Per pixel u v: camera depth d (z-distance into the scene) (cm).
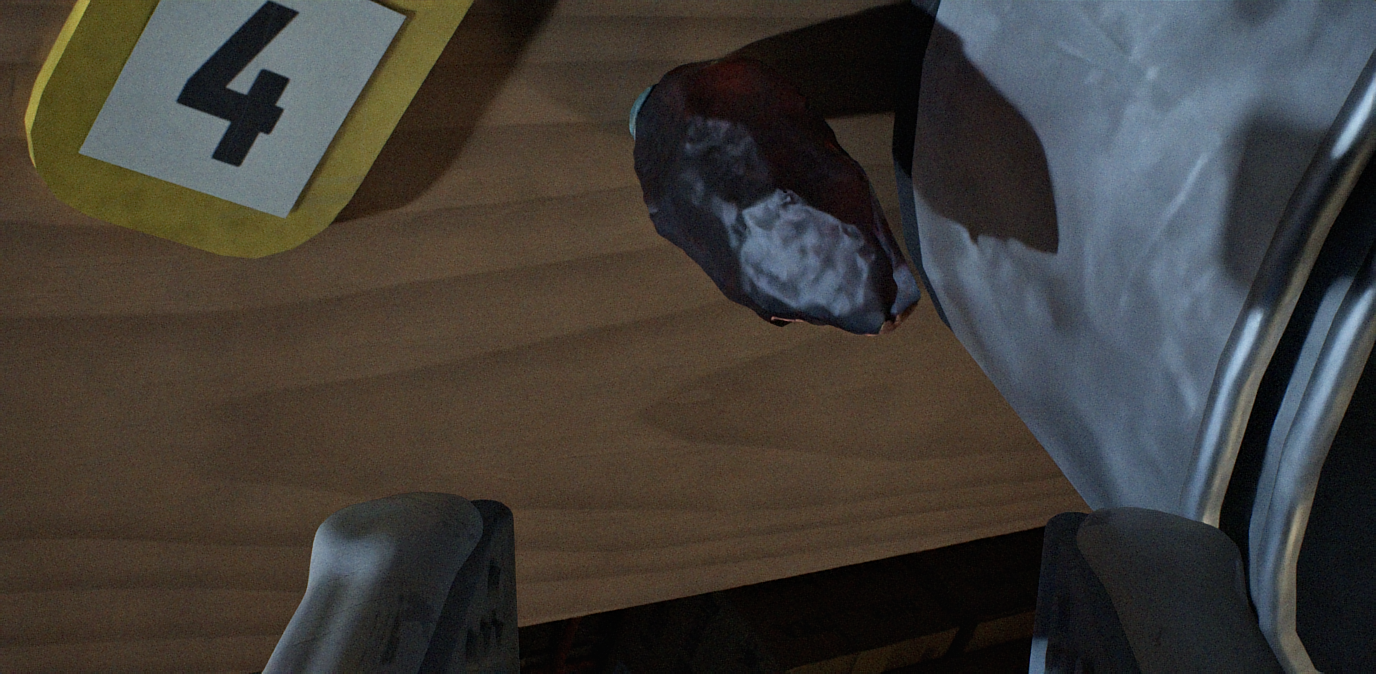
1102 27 19.1
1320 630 24.5
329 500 23.3
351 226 20.7
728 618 170.0
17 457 20.0
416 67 19.4
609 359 24.6
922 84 22.5
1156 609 10.4
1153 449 19.7
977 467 31.7
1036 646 12.0
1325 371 17.4
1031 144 20.4
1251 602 22.1
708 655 173.1
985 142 21.4
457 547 11.1
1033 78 20.3
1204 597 10.7
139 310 19.7
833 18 22.9
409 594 10.5
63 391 19.8
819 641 168.4
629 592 28.3
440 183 21.1
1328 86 16.5
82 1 16.8
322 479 23.0
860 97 24.1
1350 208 17.2
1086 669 10.4
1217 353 18.0
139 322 19.8
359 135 19.6
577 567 27.1
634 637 184.0
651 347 24.9
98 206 18.2
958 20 21.5
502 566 11.8
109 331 19.7
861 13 23.1
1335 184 16.2
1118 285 19.4
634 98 21.9
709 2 21.6
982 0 21.0
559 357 24.0
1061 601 11.2
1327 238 17.5
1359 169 16.2
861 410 28.6
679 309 24.8
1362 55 16.1
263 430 21.9
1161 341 18.9
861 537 31.0
